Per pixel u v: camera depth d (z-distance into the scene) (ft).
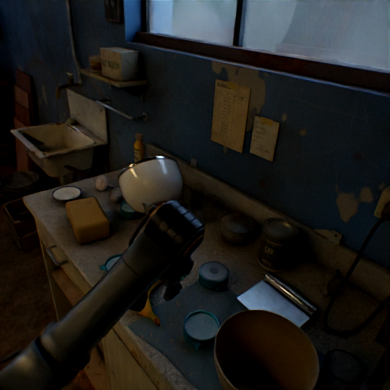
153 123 4.666
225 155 3.749
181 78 3.931
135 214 3.584
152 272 1.355
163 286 2.779
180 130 4.243
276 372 2.113
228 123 3.545
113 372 3.390
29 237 7.190
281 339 2.126
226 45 3.585
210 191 4.031
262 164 3.375
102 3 4.750
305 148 2.944
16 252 7.169
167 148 4.586
